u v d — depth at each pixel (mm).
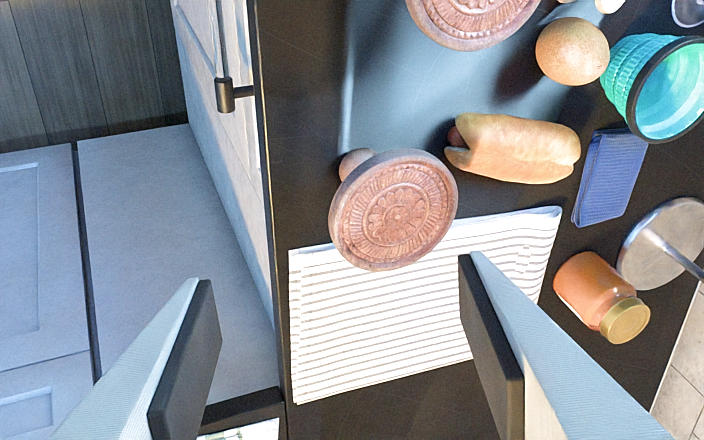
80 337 930
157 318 91
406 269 754
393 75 622
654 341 1041
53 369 882
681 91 702
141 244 1104
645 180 829
